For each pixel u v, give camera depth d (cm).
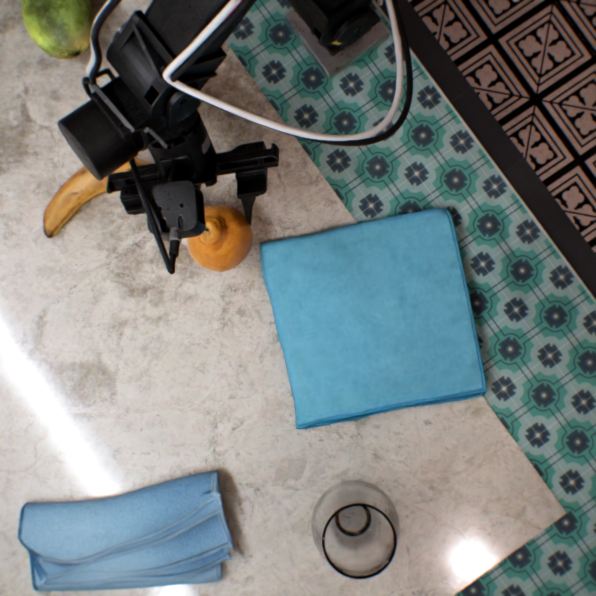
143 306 98.2
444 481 96.8
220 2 65.5
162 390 97.5
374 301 96.7
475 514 96.5
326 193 99.0
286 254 97.0
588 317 98.2
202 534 94.2
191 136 82.4
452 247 97.2
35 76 100.0
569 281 98.5
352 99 100.0
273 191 99.0
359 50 98.5
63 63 100.1
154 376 97.6
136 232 98.7
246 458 97.0
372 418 97.3
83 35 95.6
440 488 96.7
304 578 96.1
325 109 99.9
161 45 69.3
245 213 92.5
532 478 96.8
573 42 184.6
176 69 69.3
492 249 98.8
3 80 99.9
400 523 96.5
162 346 97.8
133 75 71.9
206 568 94.3
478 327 98.2
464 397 96.9
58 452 97.1
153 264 98.5
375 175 99.4
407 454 97.0
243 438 97.1
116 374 97.6
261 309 98.1
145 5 100.5
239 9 62.2
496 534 96.4
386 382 96.0
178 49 69.1
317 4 83.8
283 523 96.5
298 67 100.3
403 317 96.6
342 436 97.1
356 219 99.0
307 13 86.8
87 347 97.8
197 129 82.8
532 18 185.0
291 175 99.1
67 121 76.9
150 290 98.3
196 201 80.3
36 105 99.7
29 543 92.6
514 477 96.8
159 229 80.4
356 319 96.5
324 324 96.4
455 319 96.6
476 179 99.3
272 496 96.7
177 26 68.3
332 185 99.3
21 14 100.5
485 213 99.1
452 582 96.0
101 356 97.8
